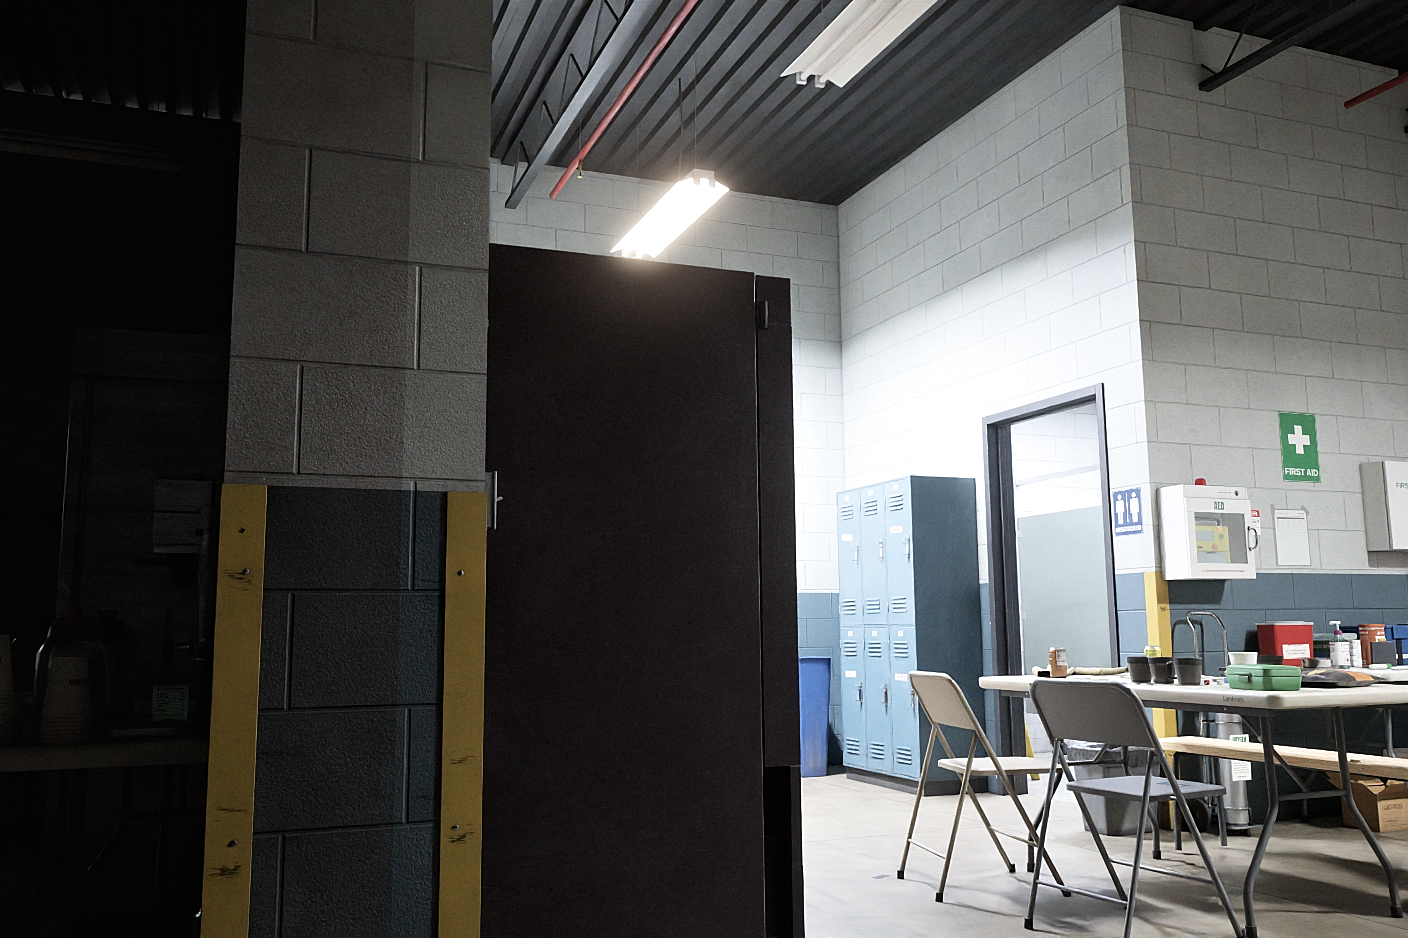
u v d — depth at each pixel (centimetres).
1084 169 618.1
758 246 849.4
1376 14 610.7
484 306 222.2
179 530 297.6
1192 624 548.8
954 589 683.0
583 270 275.5
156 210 700.8
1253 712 357.0
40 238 675.5
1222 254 601.9
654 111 716.3
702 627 274.6
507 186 784.6
